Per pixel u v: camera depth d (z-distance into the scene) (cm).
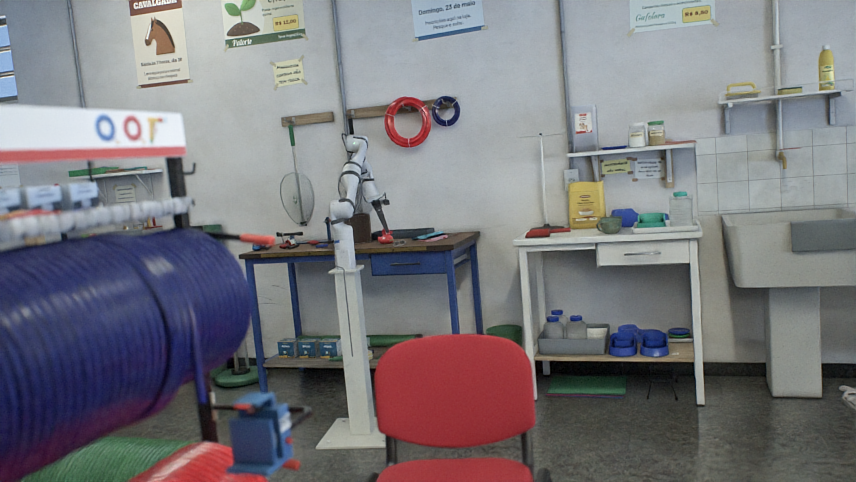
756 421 327.4
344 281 336.9
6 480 110.3
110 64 497.0
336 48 438.6
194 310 148.1
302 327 475.6
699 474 281.5
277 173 466.0
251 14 456.3
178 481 158.0
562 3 392.7
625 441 318.5
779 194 371.2
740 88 370.9
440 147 427.7
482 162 420.6
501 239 423.2
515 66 406.8
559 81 400.0
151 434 381.2
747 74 368.9
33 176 533.2
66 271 123.8
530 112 407.6
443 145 426.9
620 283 404.2
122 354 125.3
